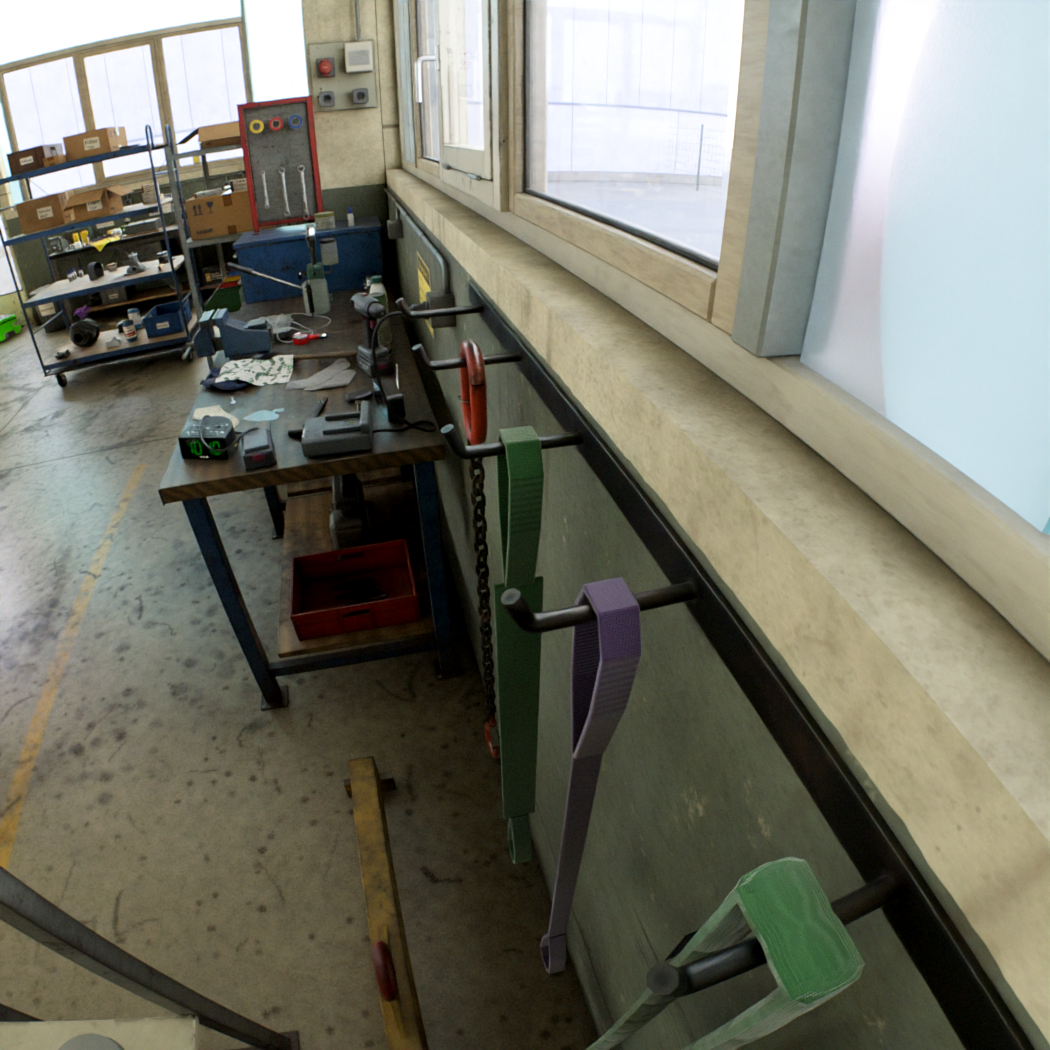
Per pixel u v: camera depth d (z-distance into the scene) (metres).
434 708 1.883
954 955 0.206
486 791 1.644
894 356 0.335
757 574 0.361
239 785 1.621
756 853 0.395
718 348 0.497
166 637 2.093
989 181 0.239
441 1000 1.171
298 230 2.606
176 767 1.651
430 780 1.670
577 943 1.139
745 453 0.401
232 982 1.161
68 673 1.917
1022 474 0.261
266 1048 0.941
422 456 1.473
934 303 0.296
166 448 3.292
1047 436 0.243
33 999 1.030
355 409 1.635
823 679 0.308
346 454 1.434
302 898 1.360
